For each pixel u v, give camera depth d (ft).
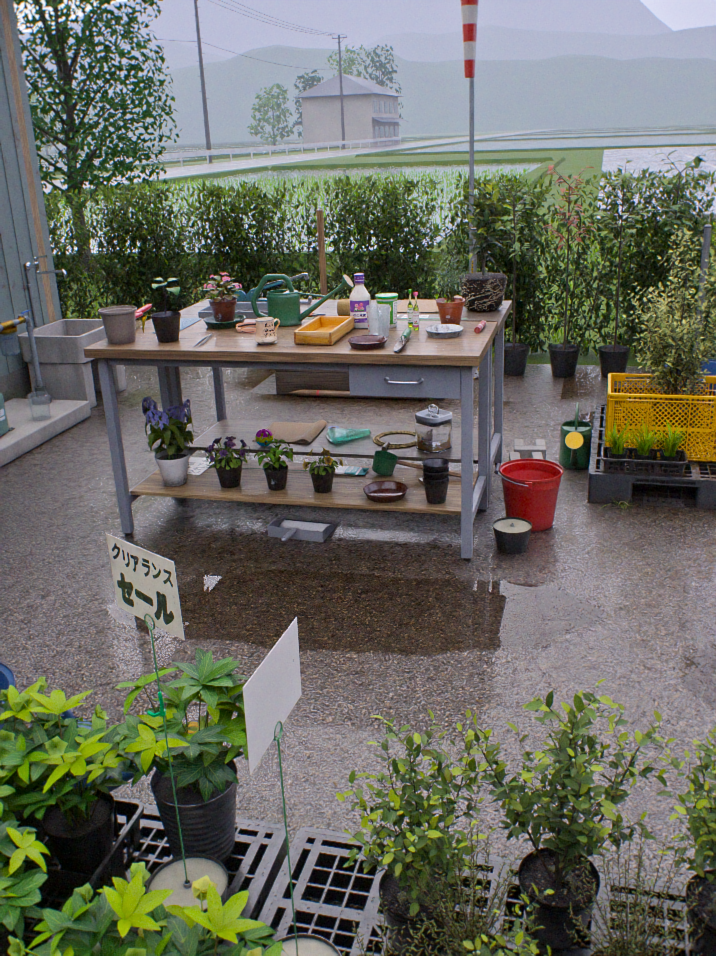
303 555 11.833
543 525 12.234
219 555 11.931
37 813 5.601
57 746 5.539
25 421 16.946
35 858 5.095
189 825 5.996
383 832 5.029
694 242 19.889
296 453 13.851
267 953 4.397
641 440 12.749
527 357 19.900
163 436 12.210
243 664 9.445
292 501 11.987
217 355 11.184
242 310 13.957
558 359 19.482
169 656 9.645
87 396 18.620
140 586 4.961
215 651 9.705
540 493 11.978
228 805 6.108
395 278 21.764
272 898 5.955
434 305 13.671
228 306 12.403
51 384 18.711
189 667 6.237
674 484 12.695
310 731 8.339
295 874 6.227
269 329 11.282
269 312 12.428
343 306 13.050
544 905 5.323
